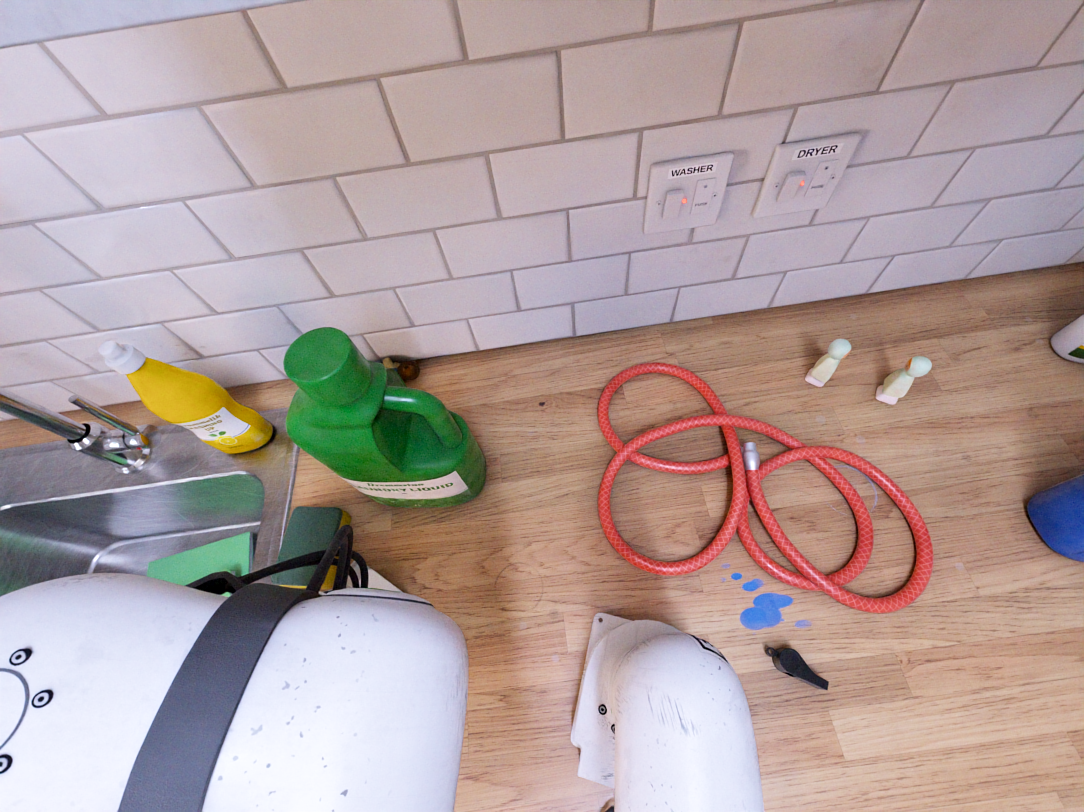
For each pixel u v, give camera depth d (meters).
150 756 0.116
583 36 0.371
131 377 0.504
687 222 0.532
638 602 0.530
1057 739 0.443
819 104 0.443
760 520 0.562
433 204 0.486
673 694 0.248
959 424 0.600
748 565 0.539
